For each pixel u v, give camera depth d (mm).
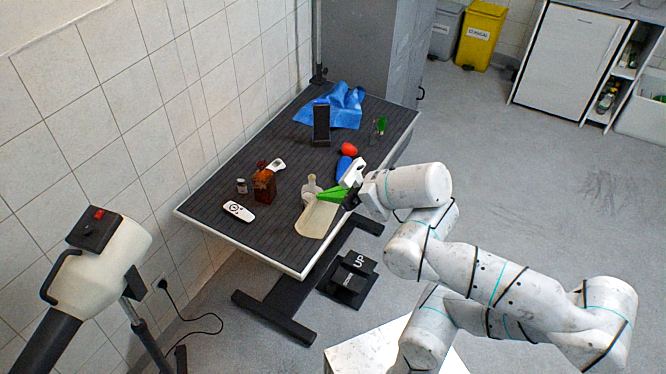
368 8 2146
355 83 2470
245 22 1898
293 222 1754
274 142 2067
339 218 1770
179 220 2019
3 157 1227
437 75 3980
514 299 877
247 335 2343
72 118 1363
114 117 1496
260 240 1694
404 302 2481
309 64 2519
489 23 3696
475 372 2228
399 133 2120
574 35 3123
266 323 2389
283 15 2120
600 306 862
